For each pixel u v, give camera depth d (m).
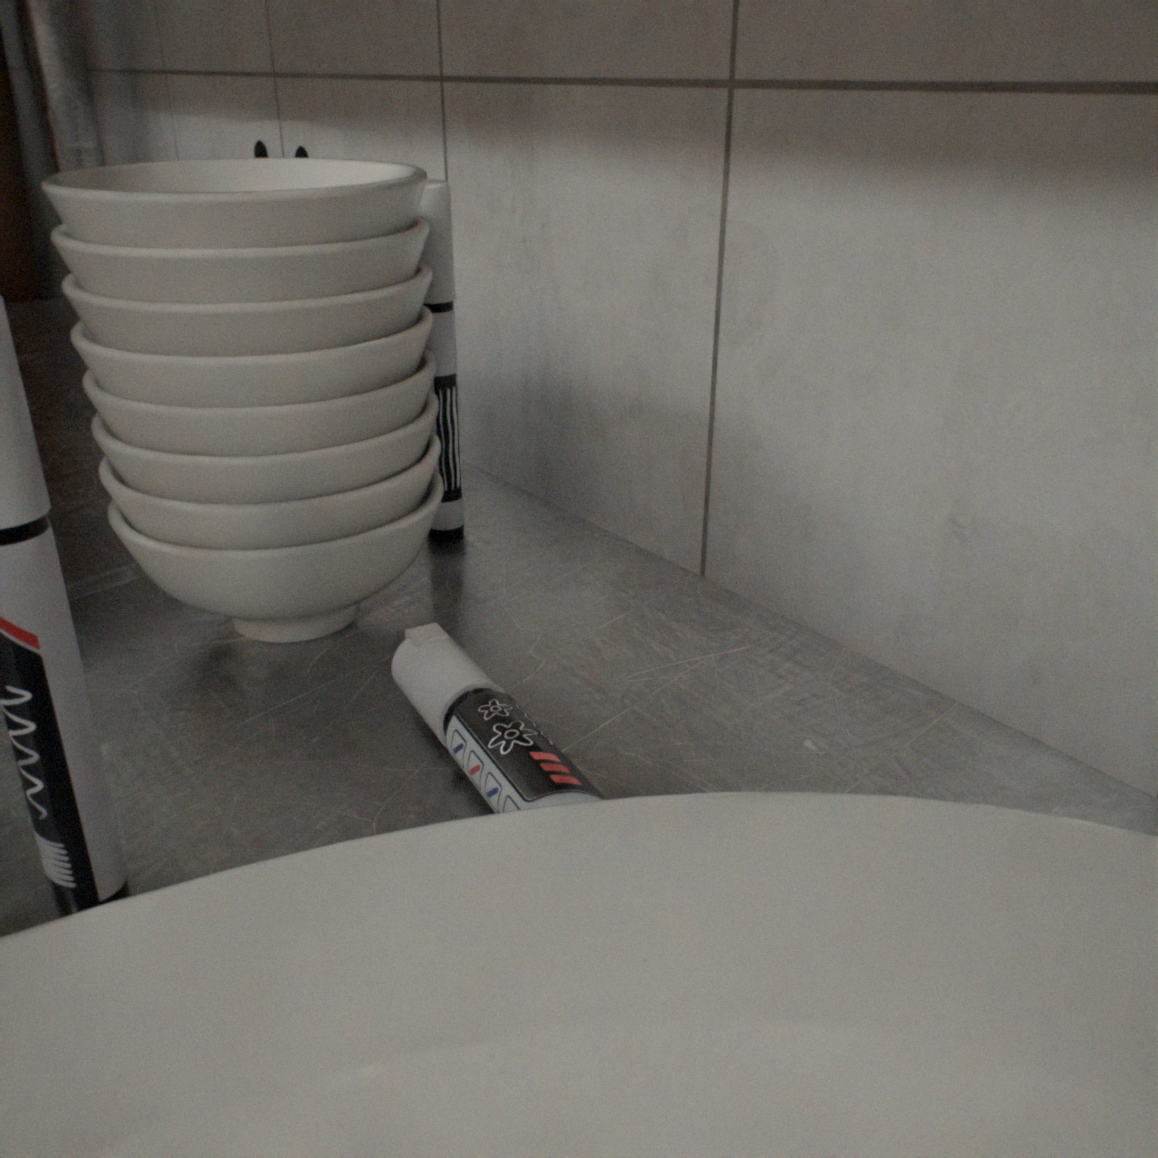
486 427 0.583
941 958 0.147
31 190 1.233
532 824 0.164
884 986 0.144
